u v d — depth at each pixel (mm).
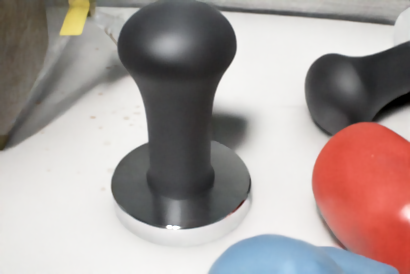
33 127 273
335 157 198
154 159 213
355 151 194
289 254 66
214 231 212
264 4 387
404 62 262
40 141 264
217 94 300
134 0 394
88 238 215
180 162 209
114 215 226
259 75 317
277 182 244
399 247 174
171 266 205
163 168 212
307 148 264
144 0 394
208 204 217
